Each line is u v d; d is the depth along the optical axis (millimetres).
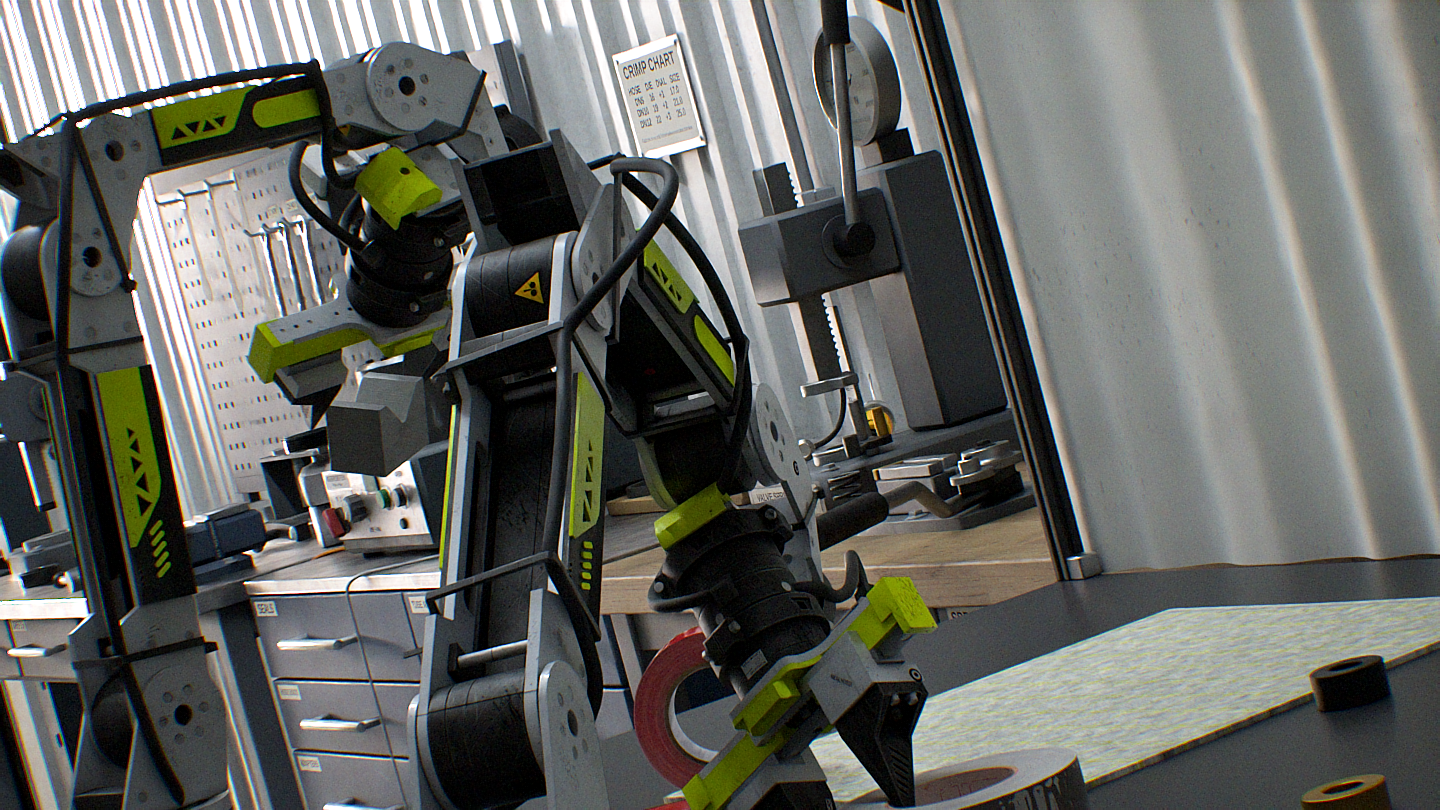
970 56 2903
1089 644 2566
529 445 1847
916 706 1986
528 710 1676
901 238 3981
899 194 3982
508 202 1925
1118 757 2131
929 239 3994
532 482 1831
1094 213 2819
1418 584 2458
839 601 2067
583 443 1798
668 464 2078
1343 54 2502
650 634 3999
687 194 5202
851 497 3792
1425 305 2500
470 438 1824
